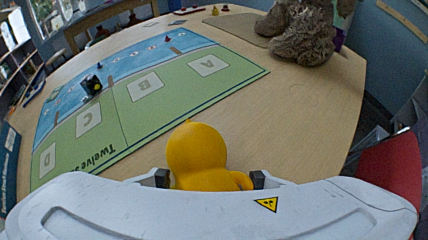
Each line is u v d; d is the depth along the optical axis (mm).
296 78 264
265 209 55
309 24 228
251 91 239
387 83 939
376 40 850
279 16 326
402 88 759
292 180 146
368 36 917
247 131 191
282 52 285
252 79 255
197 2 2857
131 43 411
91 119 205
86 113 215
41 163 138
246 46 347
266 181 104
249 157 168
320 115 204
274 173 154
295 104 220
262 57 312
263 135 186
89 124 198
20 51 884
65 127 193
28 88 1029
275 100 226
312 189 66
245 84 247
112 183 63
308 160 160
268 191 71
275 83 253
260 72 270
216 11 551
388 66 848
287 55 315
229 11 622
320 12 208
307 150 169
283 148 173
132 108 218
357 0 774
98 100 236
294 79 262
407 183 90
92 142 176
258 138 184
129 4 1135
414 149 107
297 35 253
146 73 279
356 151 322
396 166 143
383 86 1005
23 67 1010
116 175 151
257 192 70
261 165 161
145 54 337
